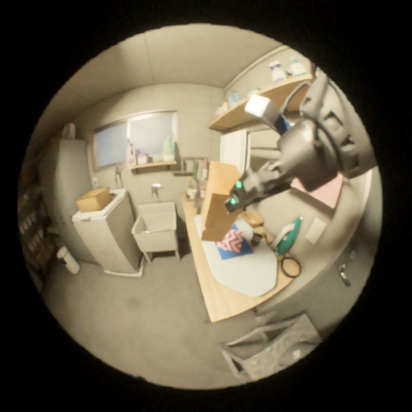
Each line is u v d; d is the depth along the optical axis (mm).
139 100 674
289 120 319
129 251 977
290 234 414
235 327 532
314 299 190
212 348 331
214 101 871
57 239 648
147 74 378
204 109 913
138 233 969
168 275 1140
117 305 594
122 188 1126
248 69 292
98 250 747
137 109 733
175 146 1102
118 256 835
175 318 647
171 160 1033
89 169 855
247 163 510
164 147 957
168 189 1288
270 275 314
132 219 1218
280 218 556
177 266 1280
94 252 746
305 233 366
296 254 407
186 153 1138
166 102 782
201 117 961
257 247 467
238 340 339
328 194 180
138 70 266
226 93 792
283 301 385
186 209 959
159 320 594
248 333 388
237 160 551
